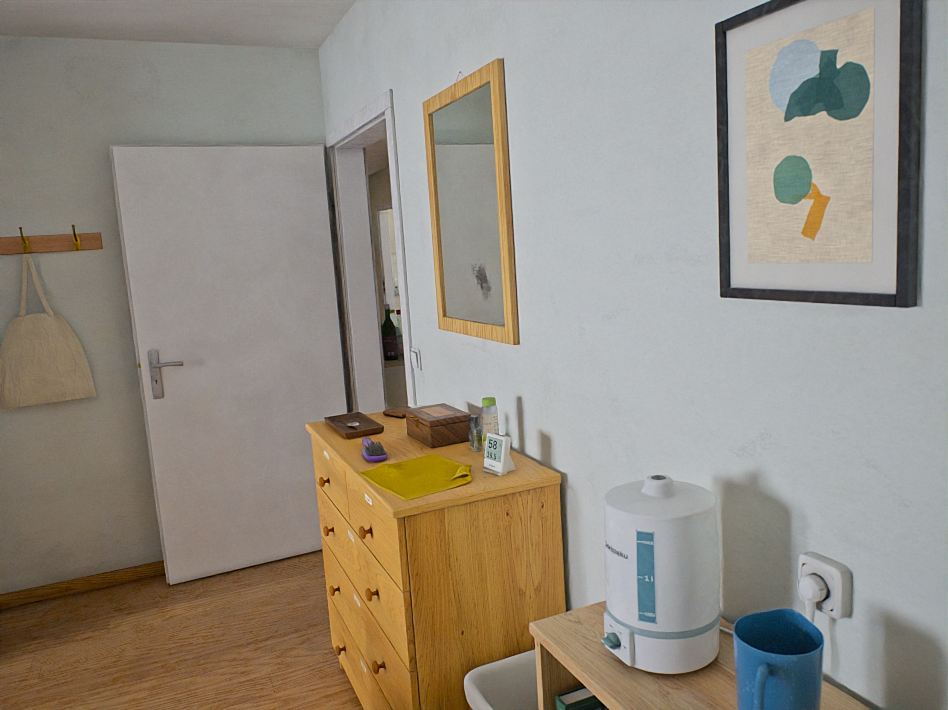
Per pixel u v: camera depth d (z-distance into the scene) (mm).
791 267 1099
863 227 980
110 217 3336
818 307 1079
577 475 1784
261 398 3540
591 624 1334
